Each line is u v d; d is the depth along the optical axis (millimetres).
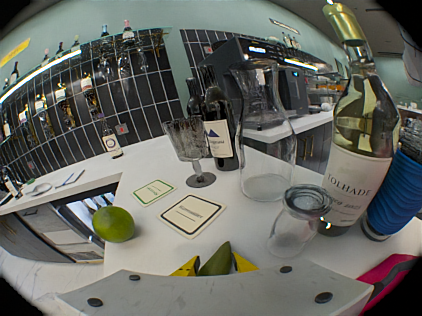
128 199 291
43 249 355
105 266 109
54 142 716
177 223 200
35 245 316
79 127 786
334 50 1707
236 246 142
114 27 559
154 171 428
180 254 141
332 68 1763
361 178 65
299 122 725
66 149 782
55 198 375
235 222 185
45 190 393
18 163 543
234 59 553
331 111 1019
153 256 138
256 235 152
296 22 1080
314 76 1548
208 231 177
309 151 796
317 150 852
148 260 131
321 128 791
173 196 282
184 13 691
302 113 837
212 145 325
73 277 379
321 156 922
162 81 918
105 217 144
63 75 571
